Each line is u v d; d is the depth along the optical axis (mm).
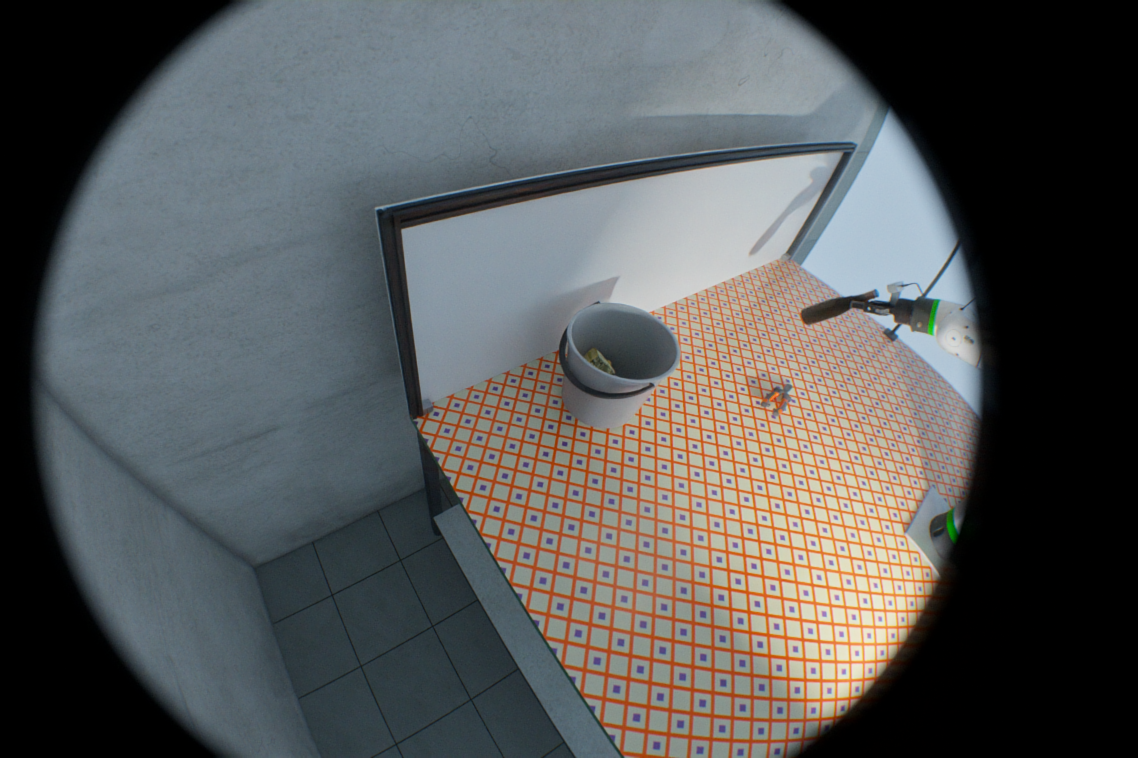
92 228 562
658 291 1389
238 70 541
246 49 526
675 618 820
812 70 1224
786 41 1063
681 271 1378
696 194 1106
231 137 606
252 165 655
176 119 539
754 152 1058
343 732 1277
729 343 1394
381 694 1372
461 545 1525
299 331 951
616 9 773
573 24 758
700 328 1431
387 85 680
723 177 1116
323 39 575
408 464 1668
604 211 956
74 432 741
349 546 1708
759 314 1521
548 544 904
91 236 569
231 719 828
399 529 1776
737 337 1419
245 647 1142
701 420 1166
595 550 904
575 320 1036
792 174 1326
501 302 988
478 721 1346
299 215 764
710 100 1106
